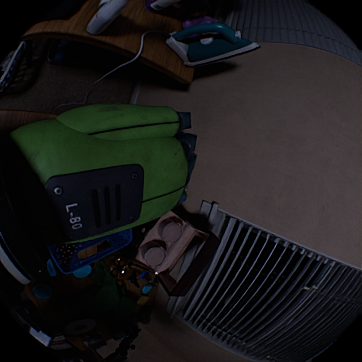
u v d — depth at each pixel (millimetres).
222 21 599
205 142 656
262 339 471
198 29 270
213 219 620
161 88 829
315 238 385
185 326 755
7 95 319
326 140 360
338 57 235
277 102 456
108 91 865
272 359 370
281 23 375
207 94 638
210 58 380
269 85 465
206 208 646
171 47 365
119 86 911
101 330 499
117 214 61
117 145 55
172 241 474
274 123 473
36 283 228
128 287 590
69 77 613
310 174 405
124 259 356
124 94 971
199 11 360
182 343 782
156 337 998
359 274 242
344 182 325
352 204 302
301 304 426
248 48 304
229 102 576
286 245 495
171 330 848
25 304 482
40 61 399
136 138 62
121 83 912
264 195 508
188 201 721
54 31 115
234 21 531
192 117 695
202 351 663
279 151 470
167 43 347
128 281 576
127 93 986
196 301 760
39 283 234
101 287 421
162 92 823
